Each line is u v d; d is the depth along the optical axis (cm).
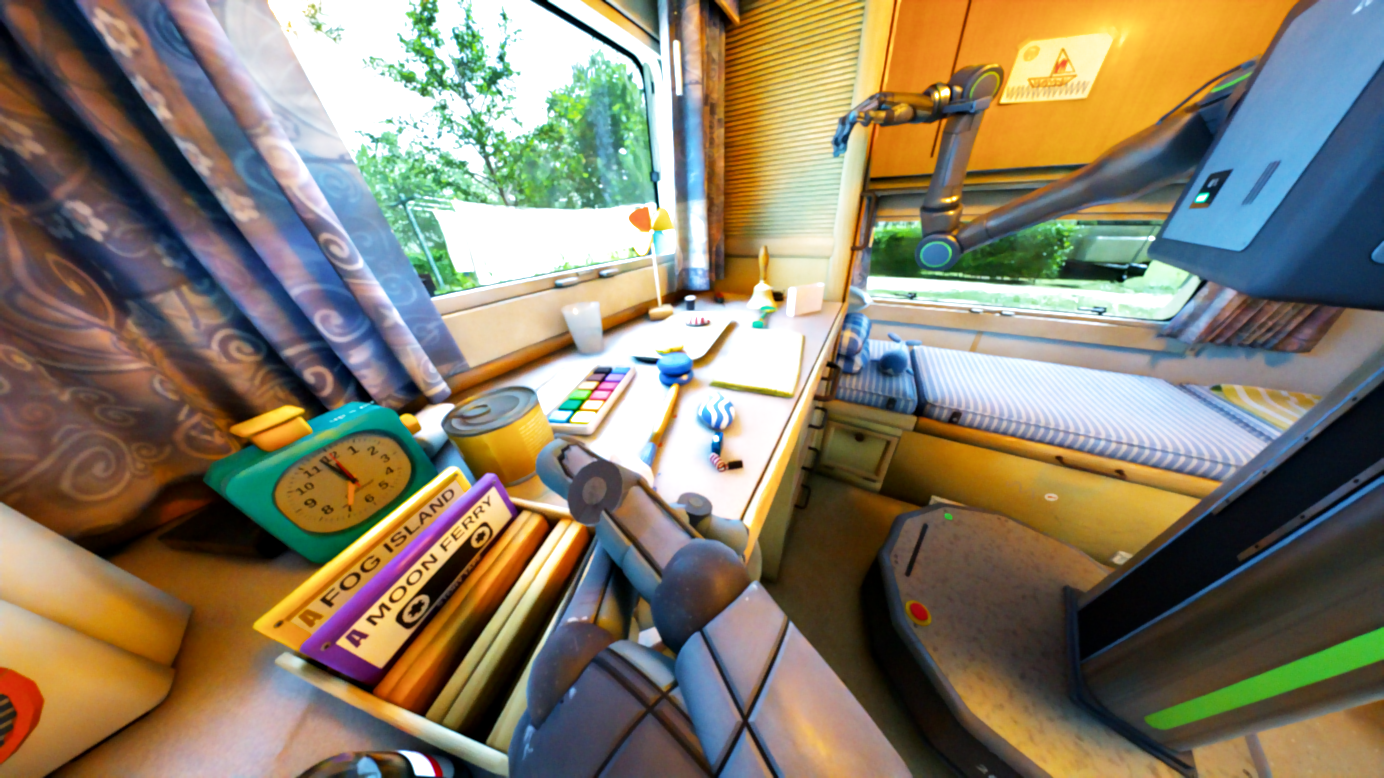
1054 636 53.8
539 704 5.6
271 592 18.8
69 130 16.0
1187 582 37.9
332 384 28.1
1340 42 20.0
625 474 8.9
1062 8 72.6
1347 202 17.0
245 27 20.4
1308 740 52.6
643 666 5.9
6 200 15.3
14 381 15.7
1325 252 18.1
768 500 24.9
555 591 17.3
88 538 20.6
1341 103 18.3
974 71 49.9
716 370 46.3
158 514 23.3
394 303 32.7
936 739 51.6
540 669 5.9
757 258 90.1
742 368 44.1
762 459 28.7
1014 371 106.4
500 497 19.5
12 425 15.1
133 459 20.4
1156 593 41.5
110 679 12.0
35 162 14.5
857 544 97.8
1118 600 47.5
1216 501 38.9
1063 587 61.0
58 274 16.1
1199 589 36.0
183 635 15.5
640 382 43.9
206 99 18.8
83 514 17.5
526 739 5.5
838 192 72.4
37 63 14.1
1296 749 51.8
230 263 21.3
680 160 69.4
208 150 18.8
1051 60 77.5
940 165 62.2
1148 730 40.2
